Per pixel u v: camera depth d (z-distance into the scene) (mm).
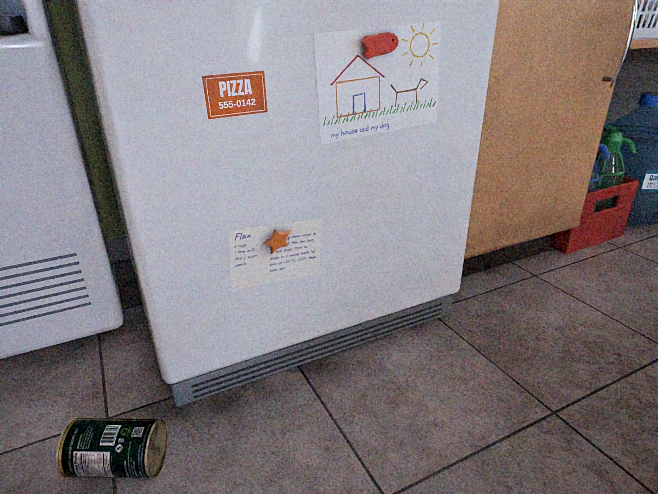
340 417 762
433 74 717
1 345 859
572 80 954
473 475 664
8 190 765
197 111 582
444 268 911
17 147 746
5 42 689
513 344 923
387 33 644
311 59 621
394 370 860
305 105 644
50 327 887
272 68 602
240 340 756
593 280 1137
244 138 623
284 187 680
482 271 1182
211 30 552
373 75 671
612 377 837
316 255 755
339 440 721
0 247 793
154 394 812
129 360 893
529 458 688
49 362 890
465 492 641
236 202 655
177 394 757
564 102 970
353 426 745
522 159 982
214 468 679
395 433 731
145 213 603
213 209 644
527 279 1144
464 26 709
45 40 711
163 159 586
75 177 803
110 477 647
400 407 779
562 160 1043
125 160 567
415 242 847
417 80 709
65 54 1024
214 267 681
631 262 1215
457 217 870
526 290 1100
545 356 890
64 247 840
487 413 766
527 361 878
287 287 756
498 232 1042
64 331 902
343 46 633
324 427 744
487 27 729
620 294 1080
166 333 689
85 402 797
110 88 529
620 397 794
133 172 576
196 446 714
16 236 797
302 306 786
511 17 821
